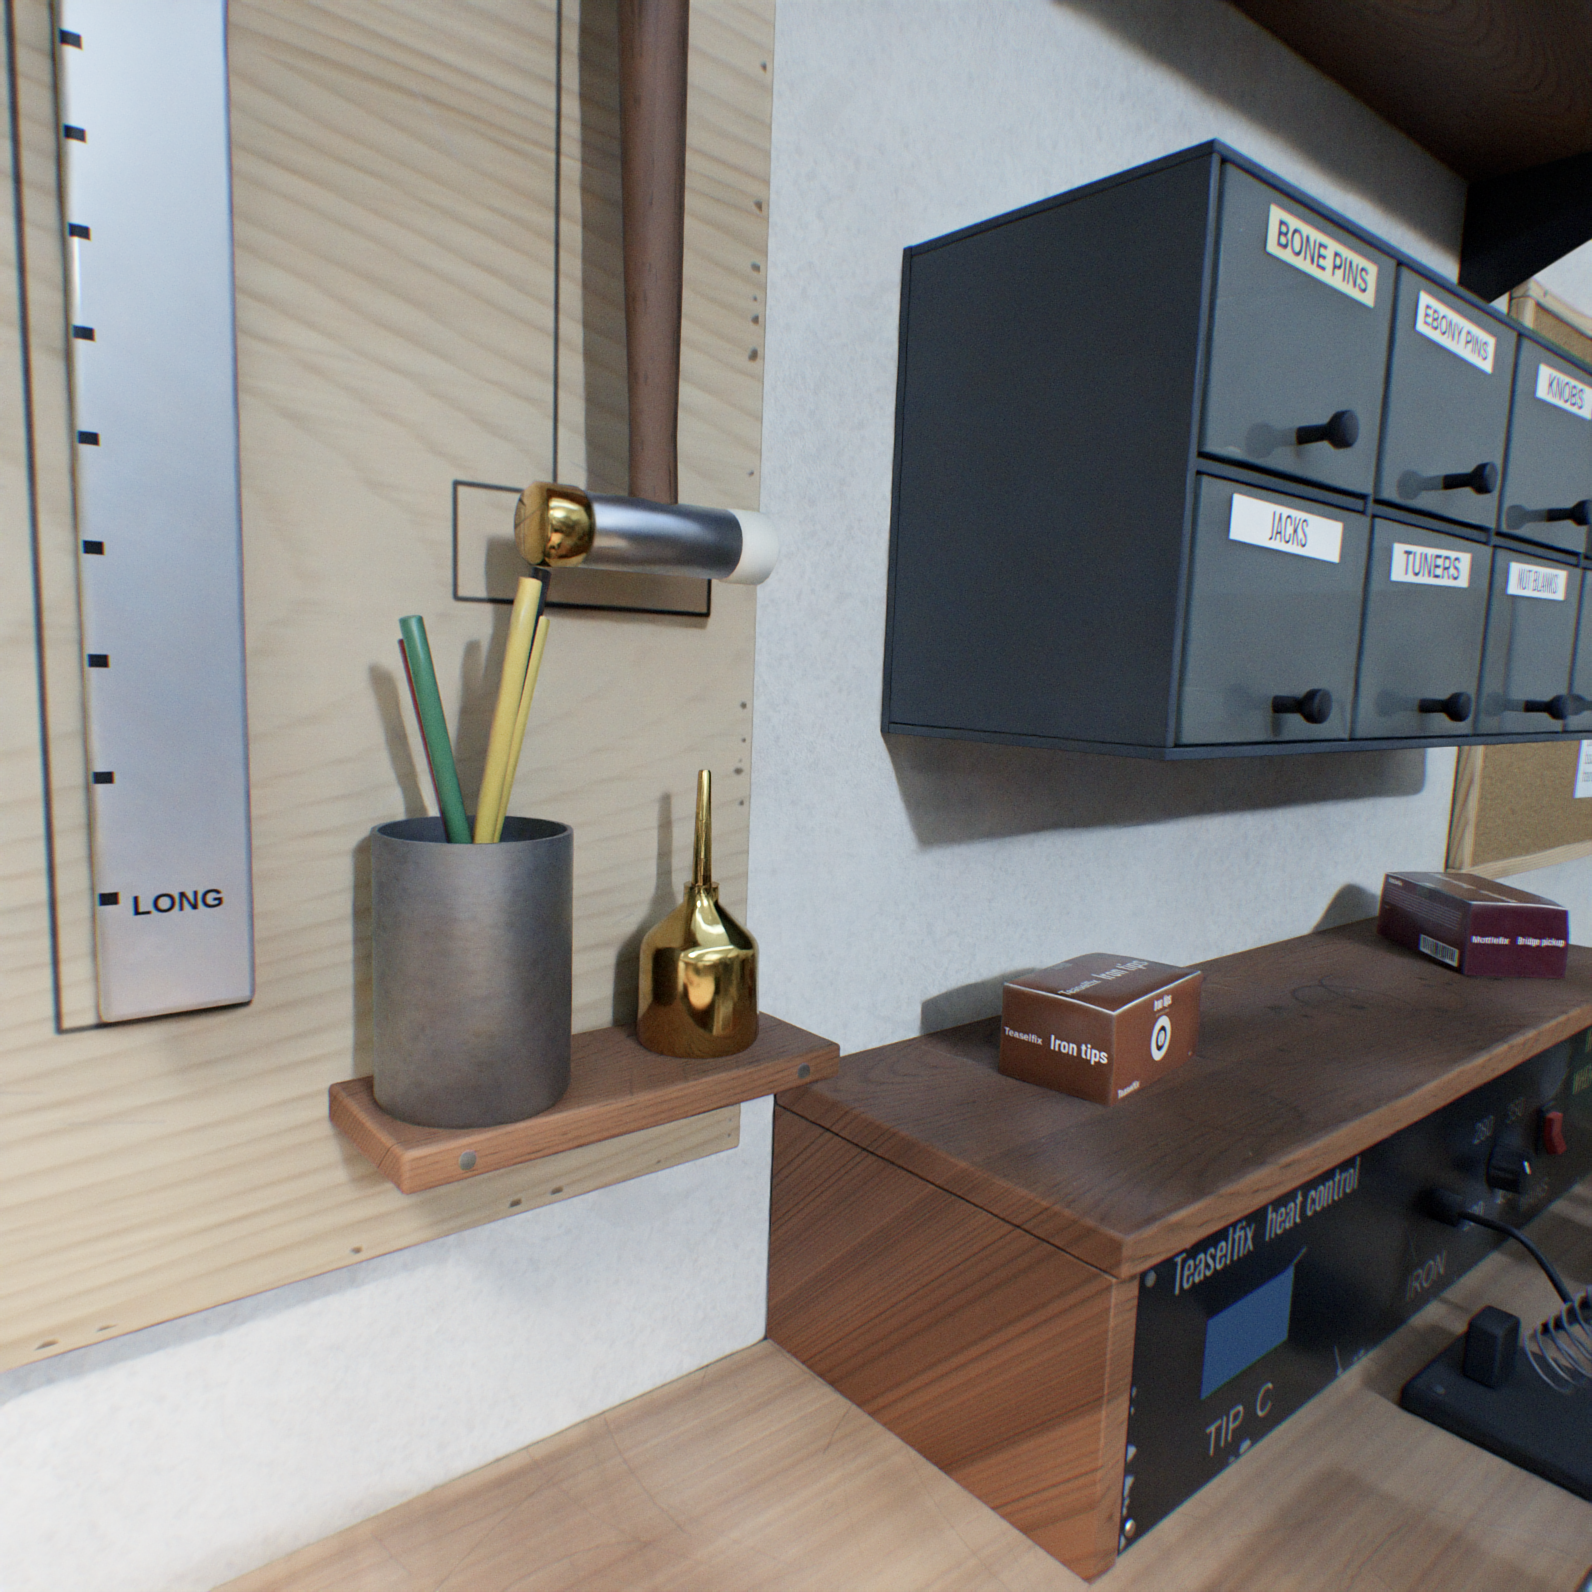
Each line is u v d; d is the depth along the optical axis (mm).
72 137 282
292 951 373
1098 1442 402
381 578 376
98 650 298
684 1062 416
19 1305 335
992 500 492
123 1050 344
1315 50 710
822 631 523
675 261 380
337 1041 386
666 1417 491
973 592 503
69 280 286
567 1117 367
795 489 503
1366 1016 658
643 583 441
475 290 385
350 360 362
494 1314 456
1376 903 948
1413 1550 431
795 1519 436
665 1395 506
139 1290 355
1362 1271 539
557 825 389
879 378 526
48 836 325
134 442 298
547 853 354
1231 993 696
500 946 346
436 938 342
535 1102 361
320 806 373
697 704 464
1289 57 711
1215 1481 465
